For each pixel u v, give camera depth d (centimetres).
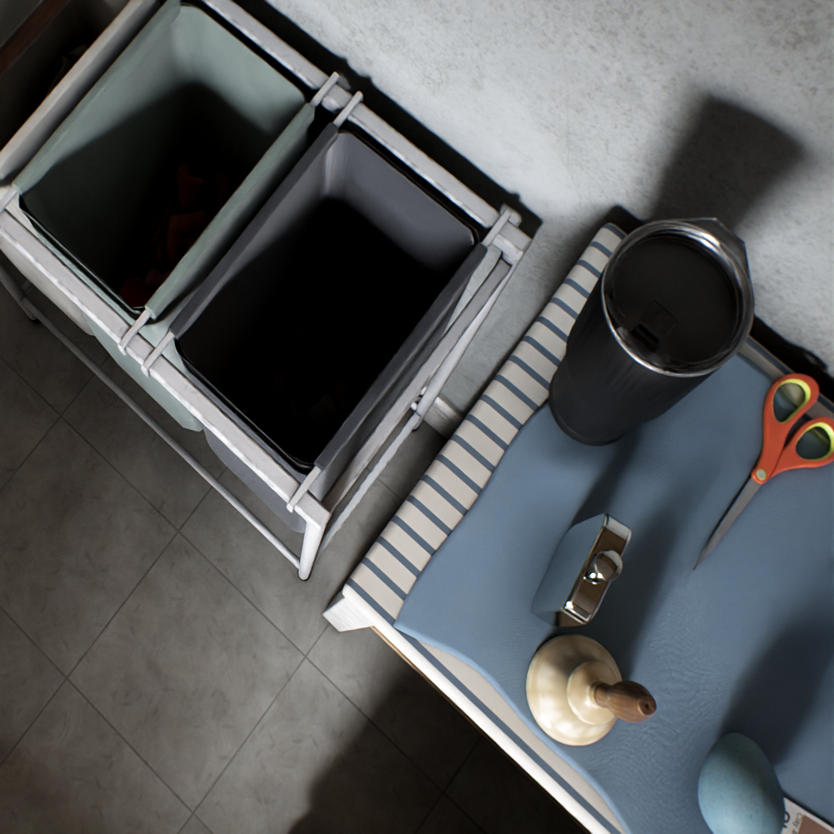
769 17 54.3
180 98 111.7
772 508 71.3
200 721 155.7
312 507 84.2
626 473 72.6
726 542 71.0
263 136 109.5
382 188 96.4
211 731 155.2
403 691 154.3
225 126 116.1
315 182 99.2
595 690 62.2
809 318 71.1
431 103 89.3
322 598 158.7
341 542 160.6
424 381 89.2
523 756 68.9
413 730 152.8
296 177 90.7
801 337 73.5
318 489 97.7
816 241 64.6
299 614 158.4
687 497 72.0
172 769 154.3
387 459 151.2
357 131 94.0
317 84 93.9
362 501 162.0
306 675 156.1
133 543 163.4
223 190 118.2
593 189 80.3
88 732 156.7
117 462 166.9
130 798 153.8
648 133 69.5
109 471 166.6
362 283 121.6
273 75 95.6
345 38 91.9
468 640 70.8
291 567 160.3
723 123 62.9
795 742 67.4
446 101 87.1
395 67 89.2
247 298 104.4
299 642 157.4
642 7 60.6
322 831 150.4
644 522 71.9
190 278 92.6
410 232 99.2
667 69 63.1
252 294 105.2
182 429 167.4
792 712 67.9
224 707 155.9
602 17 64.0
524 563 71.9
